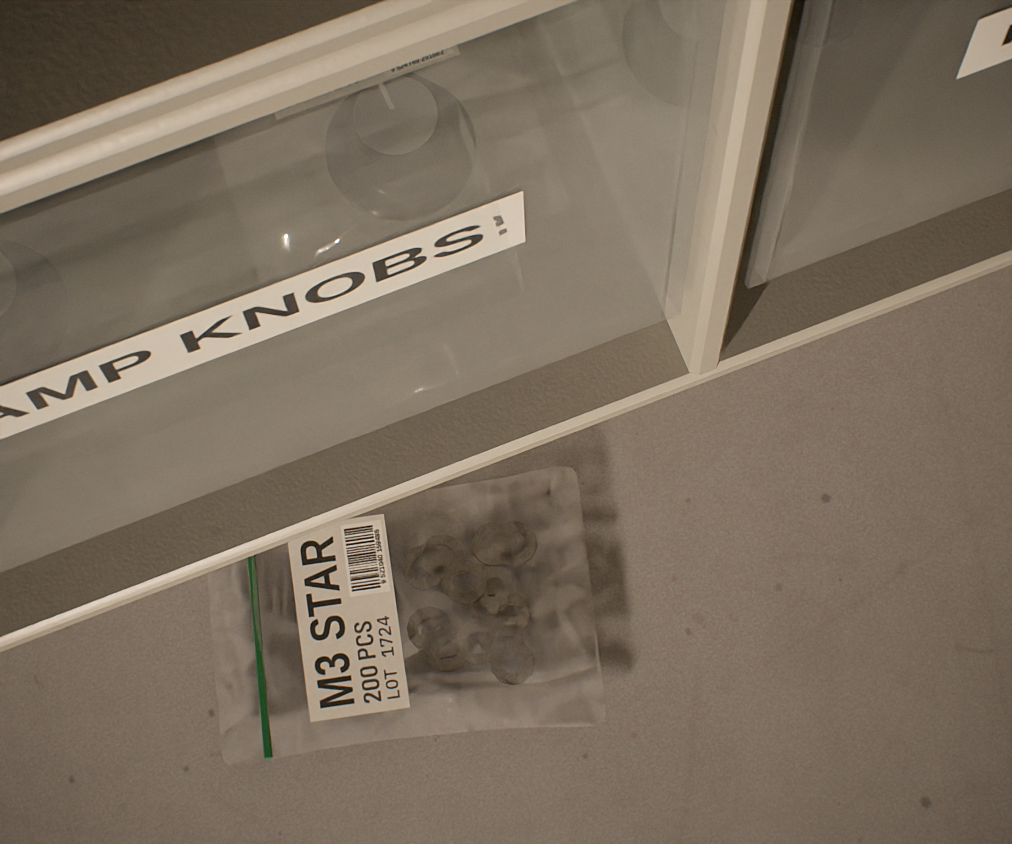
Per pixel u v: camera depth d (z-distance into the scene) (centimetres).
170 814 66.0
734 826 65.6
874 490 67.8
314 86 27.5
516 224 34.6
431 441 45.1
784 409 68.5
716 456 68.2
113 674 67.0
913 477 67.9
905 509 67.7
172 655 67.1
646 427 68.5
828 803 65.7
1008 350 68.8
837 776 65.8
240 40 26.4
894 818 65.5
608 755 66.1
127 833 65.9
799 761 66.0
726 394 68.7
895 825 65.5
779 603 67.1
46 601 44.5
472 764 66.2
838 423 68.4
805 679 66.5
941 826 65.4
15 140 26.2
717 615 67.1
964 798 65.6
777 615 67.0
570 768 66.1
